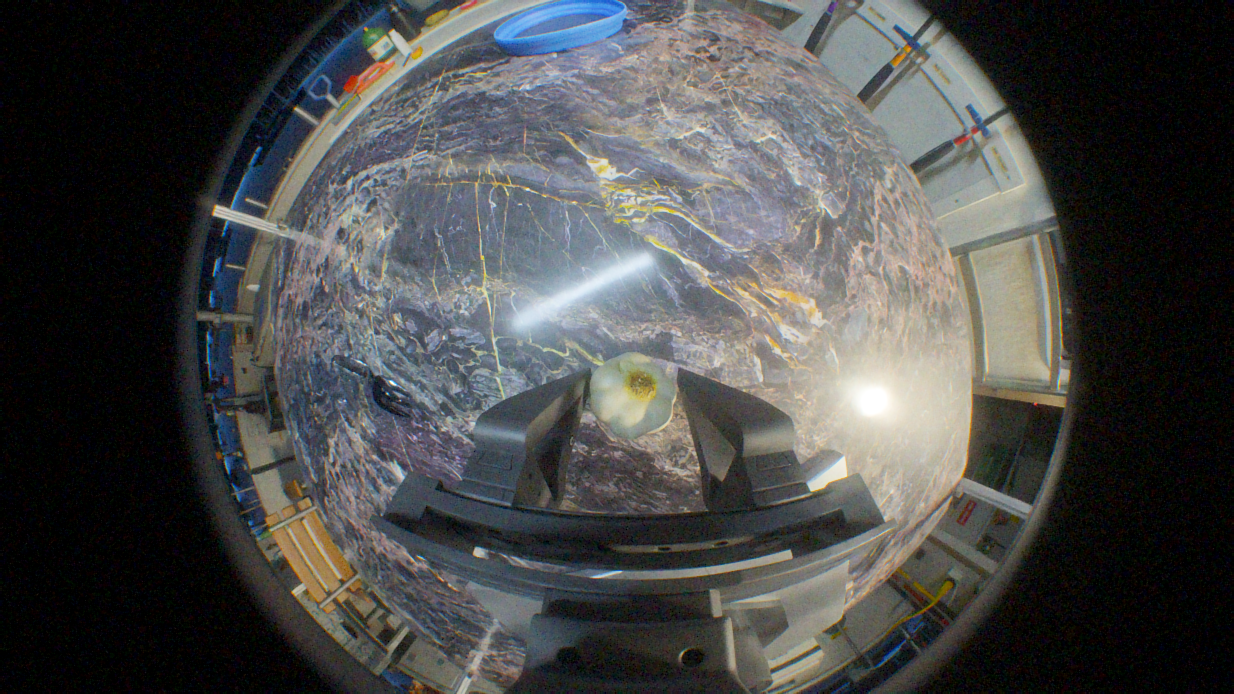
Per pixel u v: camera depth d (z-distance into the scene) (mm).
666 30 159
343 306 169
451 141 165
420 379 166
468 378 165
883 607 424
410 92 167
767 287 160
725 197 161
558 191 163
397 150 167
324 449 173
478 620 169
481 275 165
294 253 175
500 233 164
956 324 153
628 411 123
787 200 159
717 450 102
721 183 160
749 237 160
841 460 146
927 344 155
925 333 156
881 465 158
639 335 162
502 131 164
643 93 161
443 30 230
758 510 55
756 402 85
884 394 158
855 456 159
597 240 163
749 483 60
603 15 156
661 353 162
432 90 166
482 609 168
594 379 131
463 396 165
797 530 51
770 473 61
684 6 157
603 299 163
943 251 152
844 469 146
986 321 218
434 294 166
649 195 162
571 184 163
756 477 61
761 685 66
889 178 155
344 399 170
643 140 161
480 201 164
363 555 174
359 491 171
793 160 159
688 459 162
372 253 168
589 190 163
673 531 51
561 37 138
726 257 161
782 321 160
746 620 139
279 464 705
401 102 168
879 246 157
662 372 144
